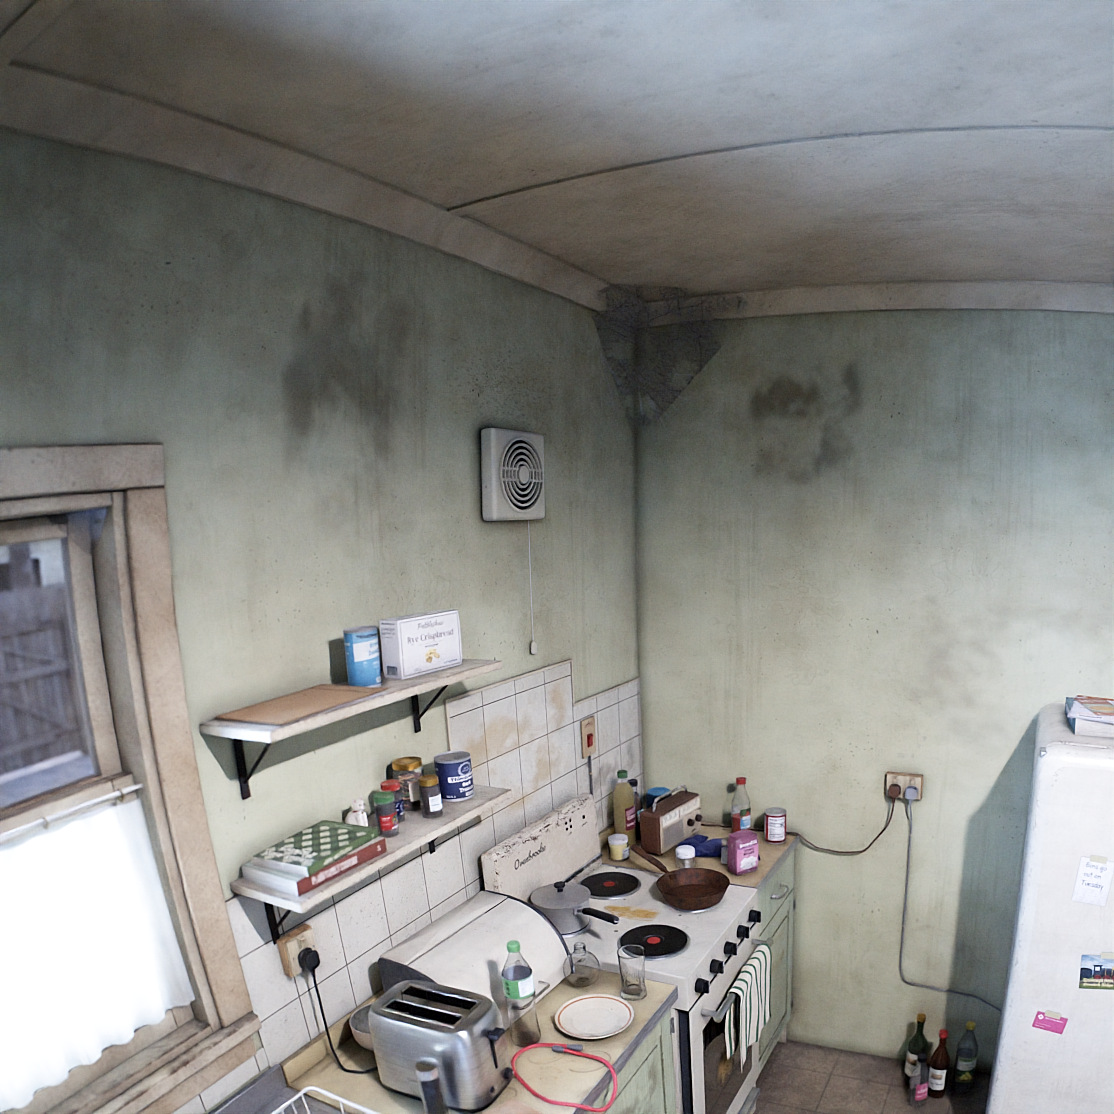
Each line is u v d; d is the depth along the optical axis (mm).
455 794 1832
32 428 889
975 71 1013
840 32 929
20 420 867
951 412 2398
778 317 2471
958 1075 2867
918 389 2408
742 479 2668
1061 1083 2208
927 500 2501
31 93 677
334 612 1580
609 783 2842
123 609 1106
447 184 1427
